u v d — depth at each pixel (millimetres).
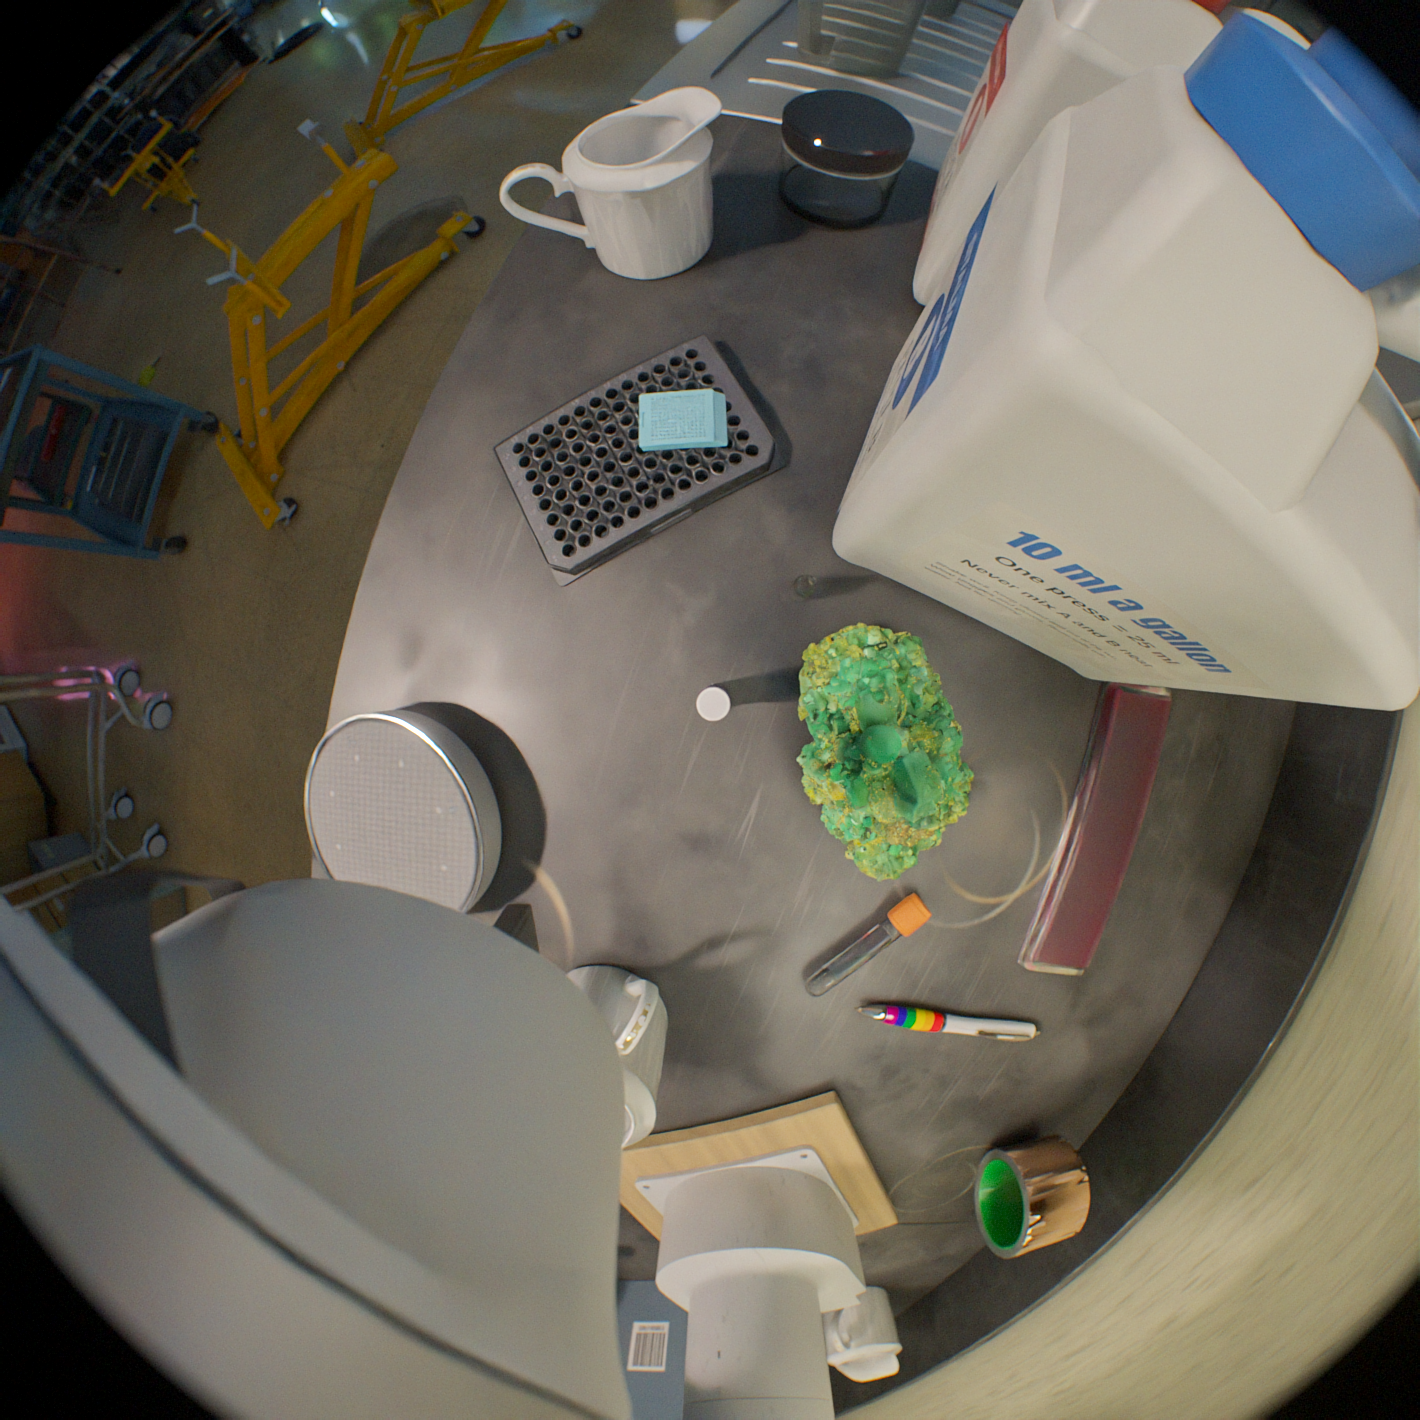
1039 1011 286
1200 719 273
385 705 267
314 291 1058
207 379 1065
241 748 1166
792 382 257
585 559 249
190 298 1018
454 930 54
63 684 1130
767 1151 275
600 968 273
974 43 229
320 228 633
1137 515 92
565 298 251
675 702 269
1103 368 63
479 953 52
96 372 495
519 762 270
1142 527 95
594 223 202
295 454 1106
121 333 997
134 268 949
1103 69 61
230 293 629
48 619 1102
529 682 267
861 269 251
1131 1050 293
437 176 1034
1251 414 55
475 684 267
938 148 241
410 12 854
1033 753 273
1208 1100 215
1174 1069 262
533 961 58
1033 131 104
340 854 239
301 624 1144
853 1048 285
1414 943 119
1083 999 287
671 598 265
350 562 1135
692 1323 166
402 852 239
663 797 272
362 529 1129
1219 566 88
